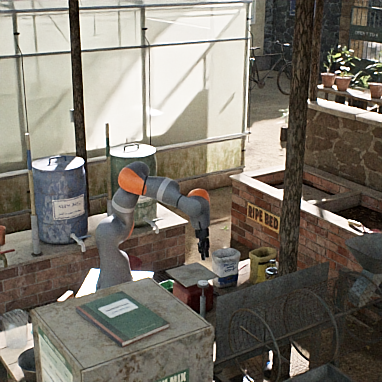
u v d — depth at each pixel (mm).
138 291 2521
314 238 5185
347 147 5932
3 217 6185
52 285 4690
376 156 5663
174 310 2388
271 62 15103
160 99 6736
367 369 4244
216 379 2631
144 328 2239
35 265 4566
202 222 3423
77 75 4868
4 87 5815
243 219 5948
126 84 6469
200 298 3088
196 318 2337
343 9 12897
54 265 4649
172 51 6645
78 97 4923
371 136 5673
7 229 6215
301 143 2949
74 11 4713
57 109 6151
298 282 3156
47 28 5874
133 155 4873
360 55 13160
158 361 2192
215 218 6643
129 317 2306
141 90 6582
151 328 2239
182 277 3276
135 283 2582
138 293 2506
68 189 4607
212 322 3254
